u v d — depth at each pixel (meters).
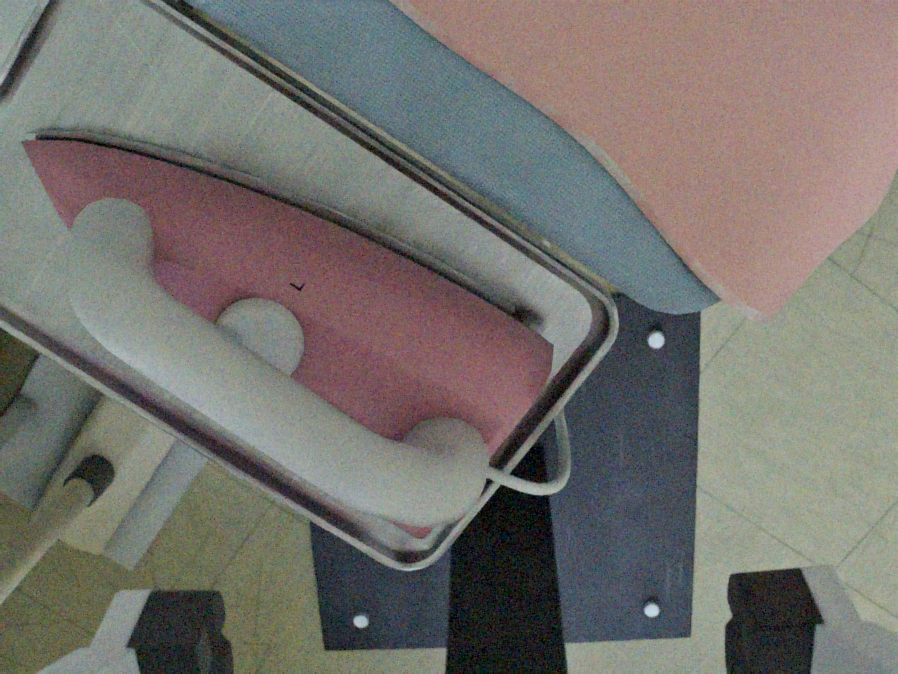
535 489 0.517
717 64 0.472
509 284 0.533
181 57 0.500
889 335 1.357
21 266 0.535
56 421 1.406
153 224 0.472
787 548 1.459
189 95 0.506
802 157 0.482
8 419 1.335
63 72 0.503
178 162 0.509
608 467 1.410
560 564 1.458
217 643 0.174
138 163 0.494
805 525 1.447
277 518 1.458
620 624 1.488
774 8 0.463
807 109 0.476
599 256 0.503
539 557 1.169
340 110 0.503
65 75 0.504
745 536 1.454
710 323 1.357
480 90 0.480
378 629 1.498
